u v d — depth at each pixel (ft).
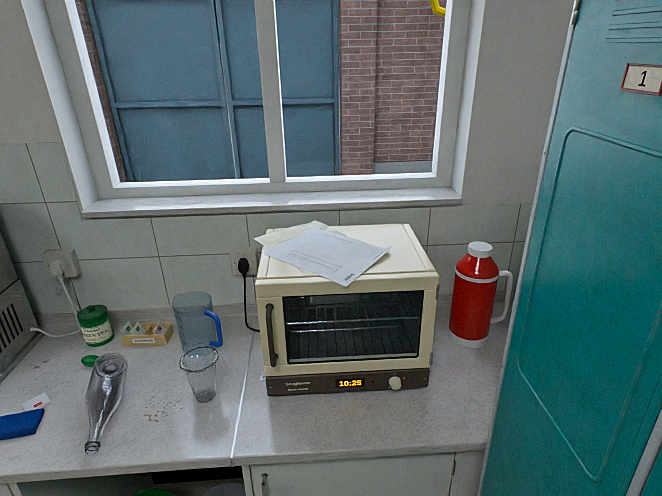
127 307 4.896
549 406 2.186
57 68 4.065
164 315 4.937
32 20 3.736
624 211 1.609
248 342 4.533
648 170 1.490
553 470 2.179
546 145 2.111
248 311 4.982
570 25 1.892
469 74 4.216
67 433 3.523
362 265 3.509
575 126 1.878
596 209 1.763
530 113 4.243
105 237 4.515
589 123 1.787
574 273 1.927
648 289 1.511
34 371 4.201
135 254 4.619
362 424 3.539
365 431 3.475
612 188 1.667
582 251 1.864
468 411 3.645
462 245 4.807
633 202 1.563
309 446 3.356
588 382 1.865
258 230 4.582
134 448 3.376
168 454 3.319
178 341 4.572
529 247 2.316
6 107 3.943
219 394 3.870
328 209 4.551
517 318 2.484
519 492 2.565
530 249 2.303
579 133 1.854
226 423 3.574
